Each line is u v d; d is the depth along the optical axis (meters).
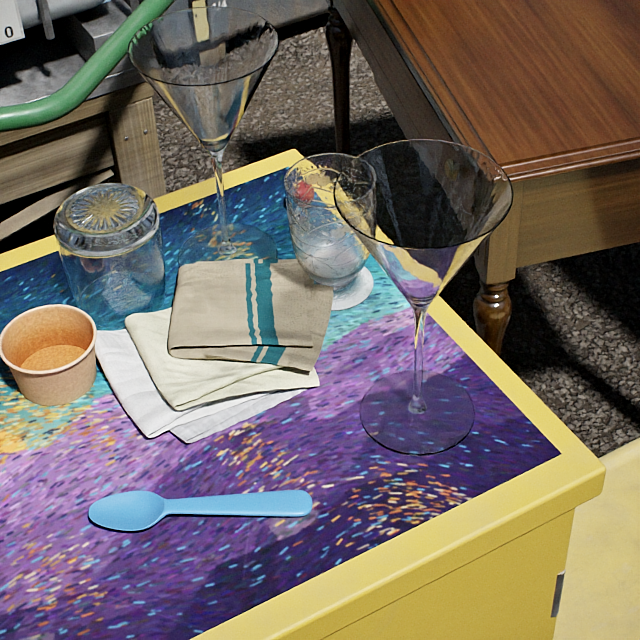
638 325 2.419
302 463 0.896
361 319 1.006
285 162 1.170
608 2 1.833
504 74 1.700
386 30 1.895
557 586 0.981
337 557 0.835
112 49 2.042
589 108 1.632
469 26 1.797
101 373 0.971
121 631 0.799
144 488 0.885
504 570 0.920
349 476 0.886
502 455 0.895
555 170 1.558
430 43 1.766
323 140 2.917
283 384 0.938
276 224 1.100
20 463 0.906
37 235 2.694
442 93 1.685
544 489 0.872
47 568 0.837
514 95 1.661
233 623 0.801
